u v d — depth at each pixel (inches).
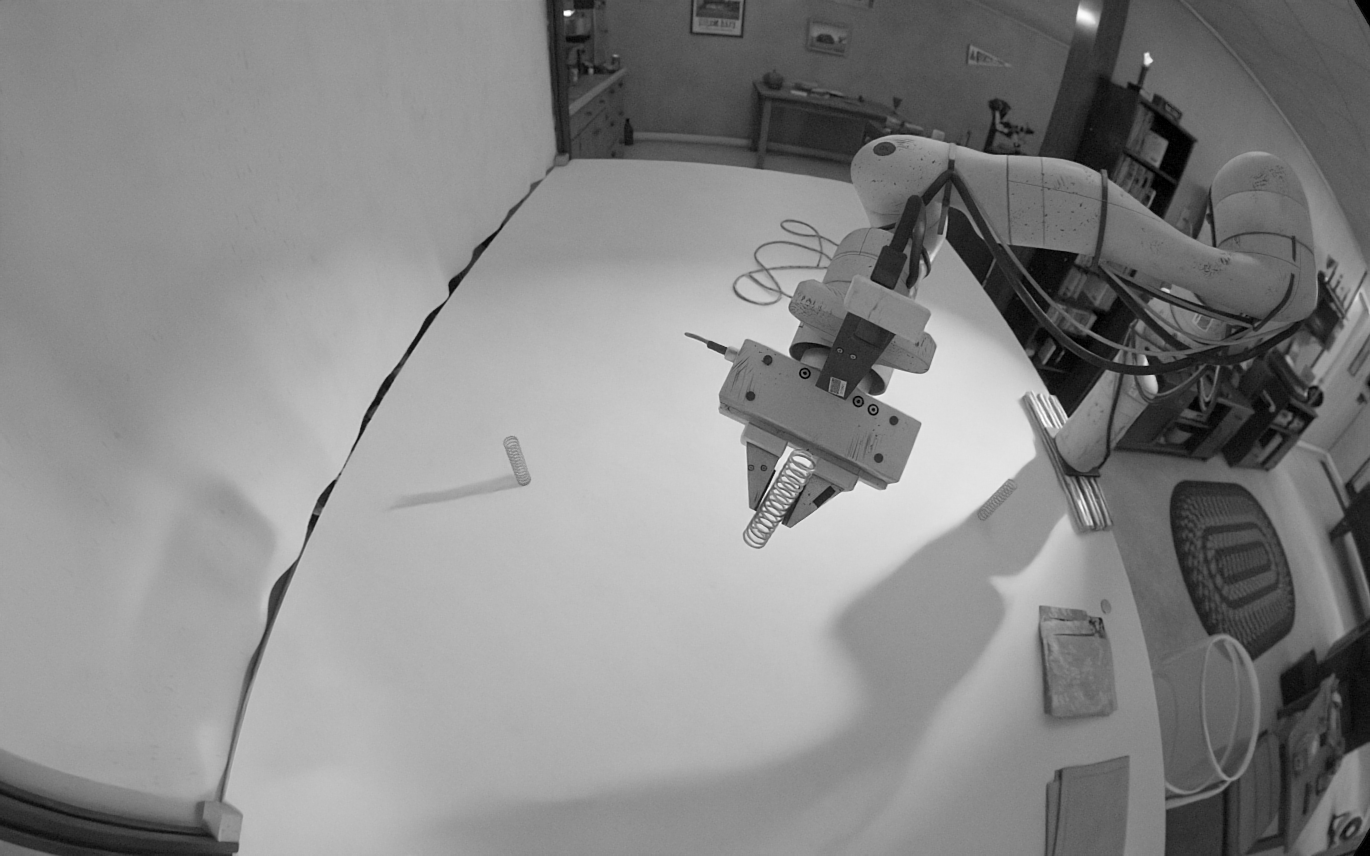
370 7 15.98
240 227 13.77
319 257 19.56
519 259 37.58
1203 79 22.51
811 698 16.32
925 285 37.32
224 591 14.34
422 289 30.94
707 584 19.76
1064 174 7.91
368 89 19.25
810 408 11.24
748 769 14.53
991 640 17.19
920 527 21.47
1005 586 18.95
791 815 13.18
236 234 13.62
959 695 15.70
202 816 9.06
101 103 4.78
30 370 5.09
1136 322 17.00
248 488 16.11
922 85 134.14
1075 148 43.63
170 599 11.00
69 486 6.74
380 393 68.92
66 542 6.34
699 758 14.88
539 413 26.09
